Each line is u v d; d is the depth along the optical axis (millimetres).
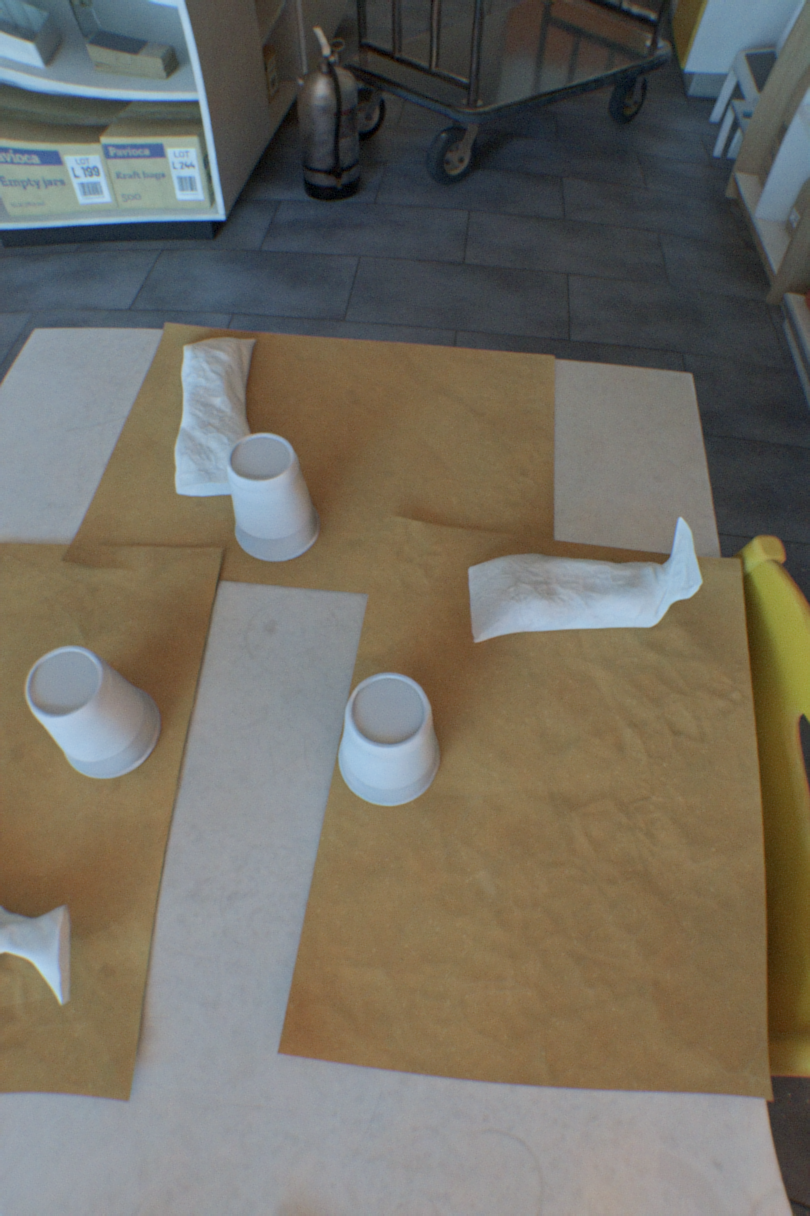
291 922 443
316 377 687
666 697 525
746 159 2173
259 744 501
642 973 430
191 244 2044
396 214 2136
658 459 646
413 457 638
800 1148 971
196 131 1770
